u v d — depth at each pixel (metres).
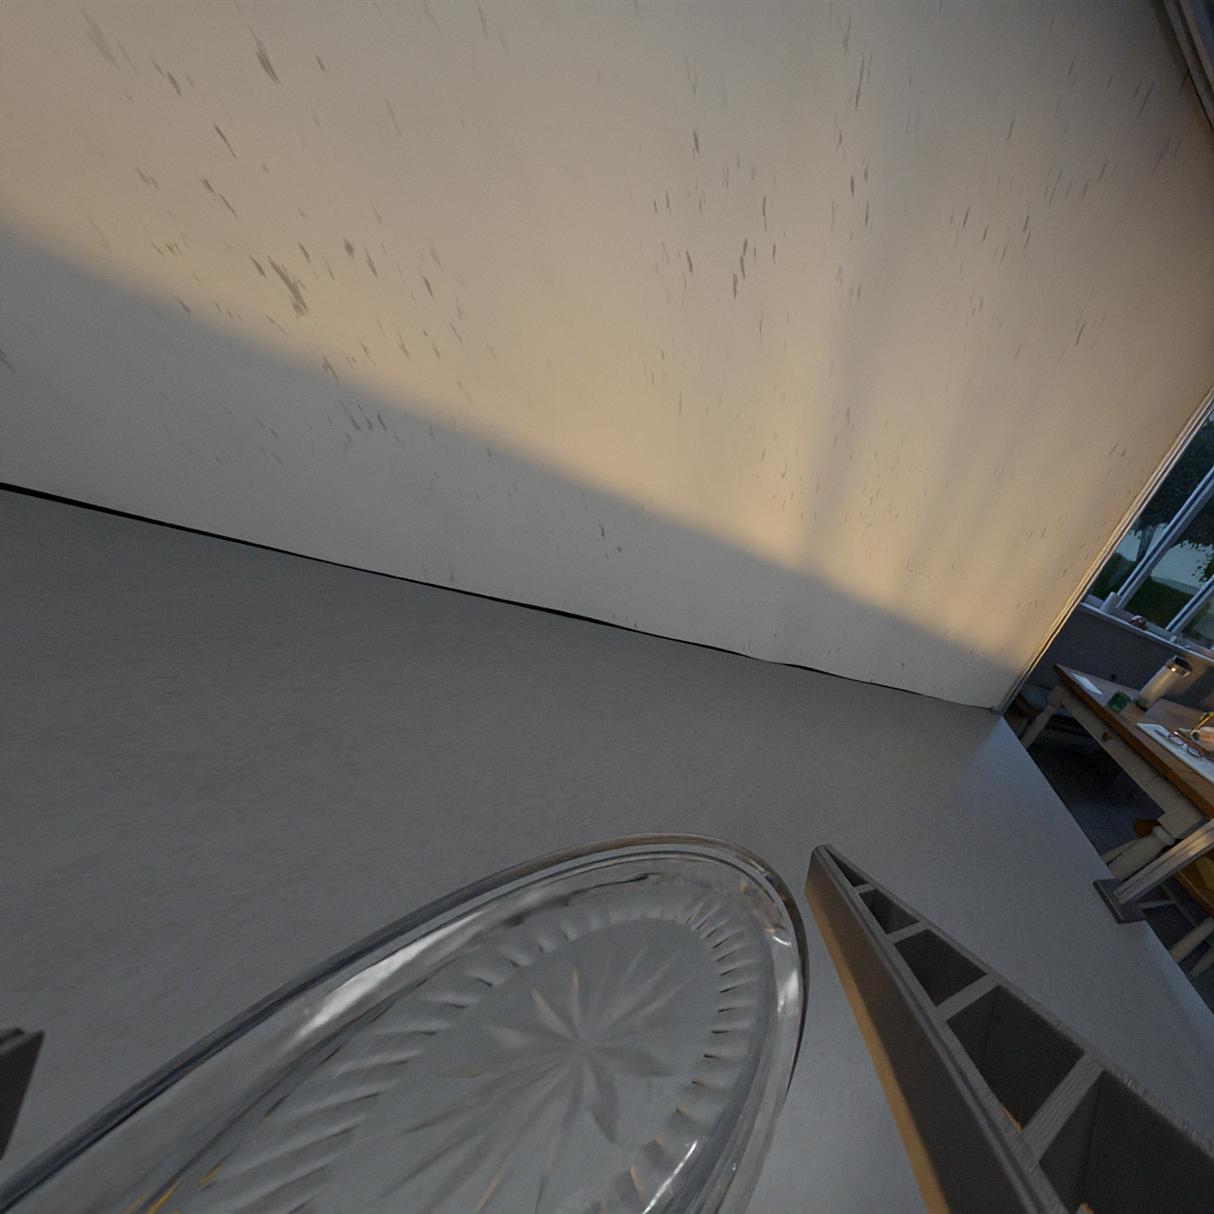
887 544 0.616
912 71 0.384
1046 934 0.454
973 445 0.563
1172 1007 0.454
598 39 0.347
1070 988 0.413
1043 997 0.391
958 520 0.625
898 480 0.564
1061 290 0.493
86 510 0.432
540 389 0.435
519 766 0.364
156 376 0.399
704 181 0.385
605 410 0.450
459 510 0.475
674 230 0.394
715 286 0.417
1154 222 0.488
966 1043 0.060
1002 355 0.511
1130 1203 0.052
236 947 0.245
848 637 0.705
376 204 0.366
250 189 0.357
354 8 0.332
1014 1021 0.061
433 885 0.283
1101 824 2.030
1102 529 0.713
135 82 0.336
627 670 0.518
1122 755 1.281
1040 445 0.592
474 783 0.341
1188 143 0.463
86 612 0.360
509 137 0.361
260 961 0.243
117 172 0.351
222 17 0.329
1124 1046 0.391
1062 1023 0.058
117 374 0.398
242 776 0.303
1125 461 0.642
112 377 0.399
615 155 0.370
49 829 0.265
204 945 0.243
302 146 0.351
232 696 0.340
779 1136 0.250
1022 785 0.709
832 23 0.364
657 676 0.532
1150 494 0.671
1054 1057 0.057
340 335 0.396
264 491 0.444
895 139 0.398
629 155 0.371
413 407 0.425
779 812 0.430
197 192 0.356
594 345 0.423
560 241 0.388
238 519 0.454
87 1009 0.224
